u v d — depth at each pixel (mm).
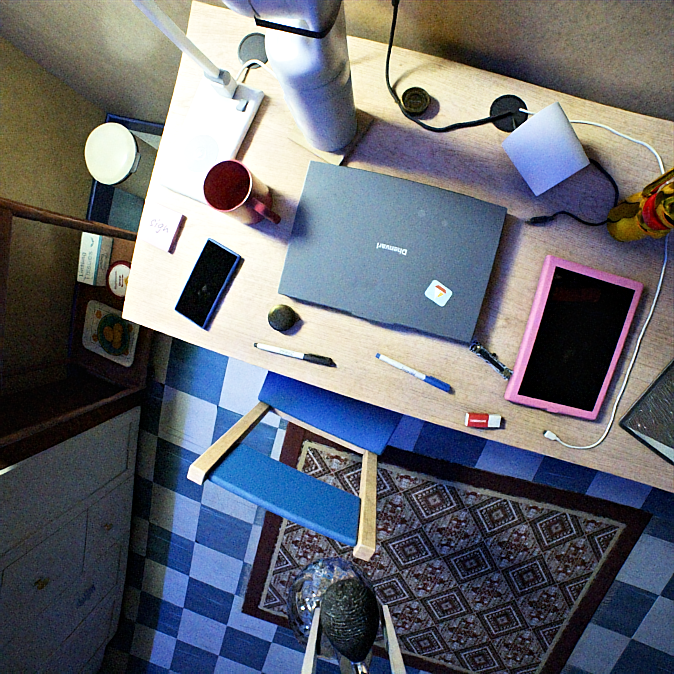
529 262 494
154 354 1415
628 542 1316
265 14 229
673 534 1291
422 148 483
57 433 1006
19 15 715
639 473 528
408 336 535
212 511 1525
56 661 1264
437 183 490
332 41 260
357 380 556
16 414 1021
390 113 479
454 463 1342
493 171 477
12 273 1017
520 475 1323
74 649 1365
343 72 321
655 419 505
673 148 439
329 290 512
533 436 539
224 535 1545
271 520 1487
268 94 492
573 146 378
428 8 399
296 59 284
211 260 539
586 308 478
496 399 536
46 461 916
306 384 883
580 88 446
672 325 481
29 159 962
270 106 495
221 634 1689
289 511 555
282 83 326
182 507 1545
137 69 770
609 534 1321
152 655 1788
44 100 953
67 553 1115
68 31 704
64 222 734
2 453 850
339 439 922
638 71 398
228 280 545
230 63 489
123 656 1817
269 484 604
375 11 426
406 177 494
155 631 1749
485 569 1417
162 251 557
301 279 514
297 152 505
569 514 1326
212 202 456
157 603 1704
